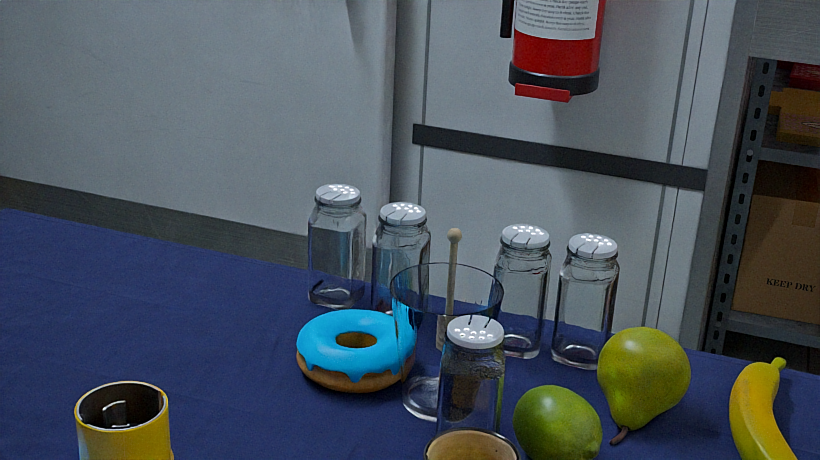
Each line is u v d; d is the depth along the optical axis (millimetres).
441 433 715
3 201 2367
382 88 1952
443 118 2015
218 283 999
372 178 2025
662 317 2017
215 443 773
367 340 884
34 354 873
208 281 1002
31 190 2327
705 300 2178
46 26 2150
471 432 722
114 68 2132
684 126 1863
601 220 1983
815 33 1760
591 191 1968
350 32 1926
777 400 857
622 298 2029
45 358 868
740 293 2531
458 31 1939
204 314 945
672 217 1934
